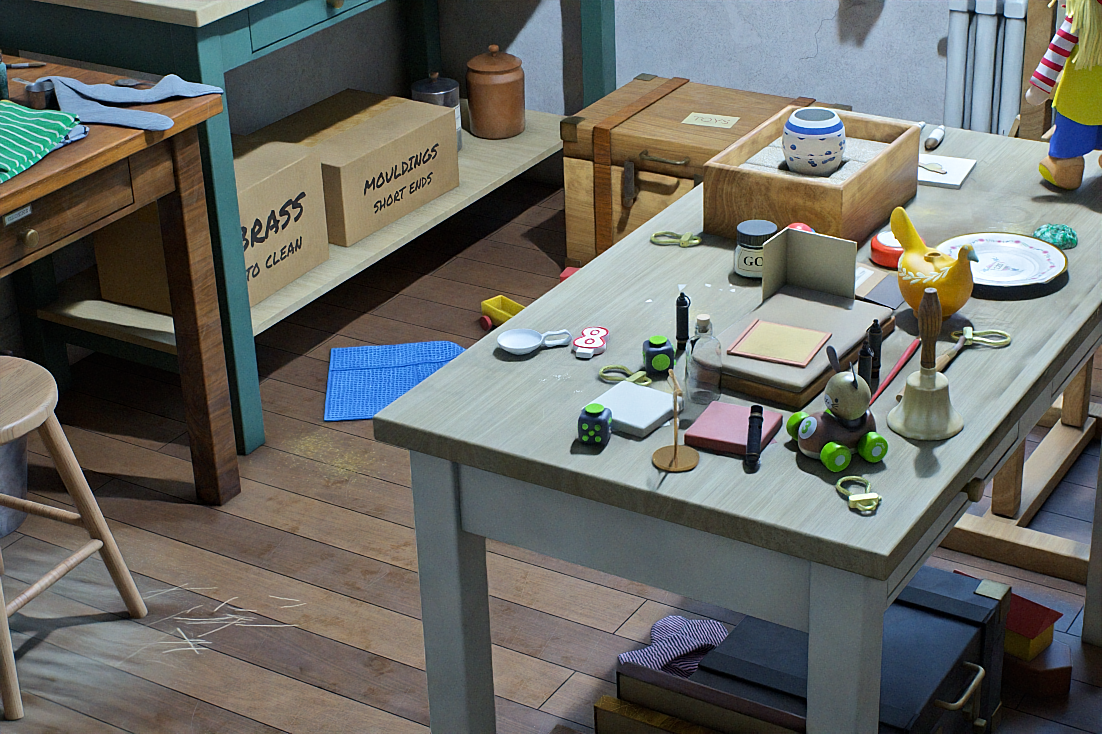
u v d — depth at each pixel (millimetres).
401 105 4394
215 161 3523
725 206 2635
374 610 3297
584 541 2201
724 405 2203
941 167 2826
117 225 3856
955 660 2705
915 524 1999
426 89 4555
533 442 2172
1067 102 2696
